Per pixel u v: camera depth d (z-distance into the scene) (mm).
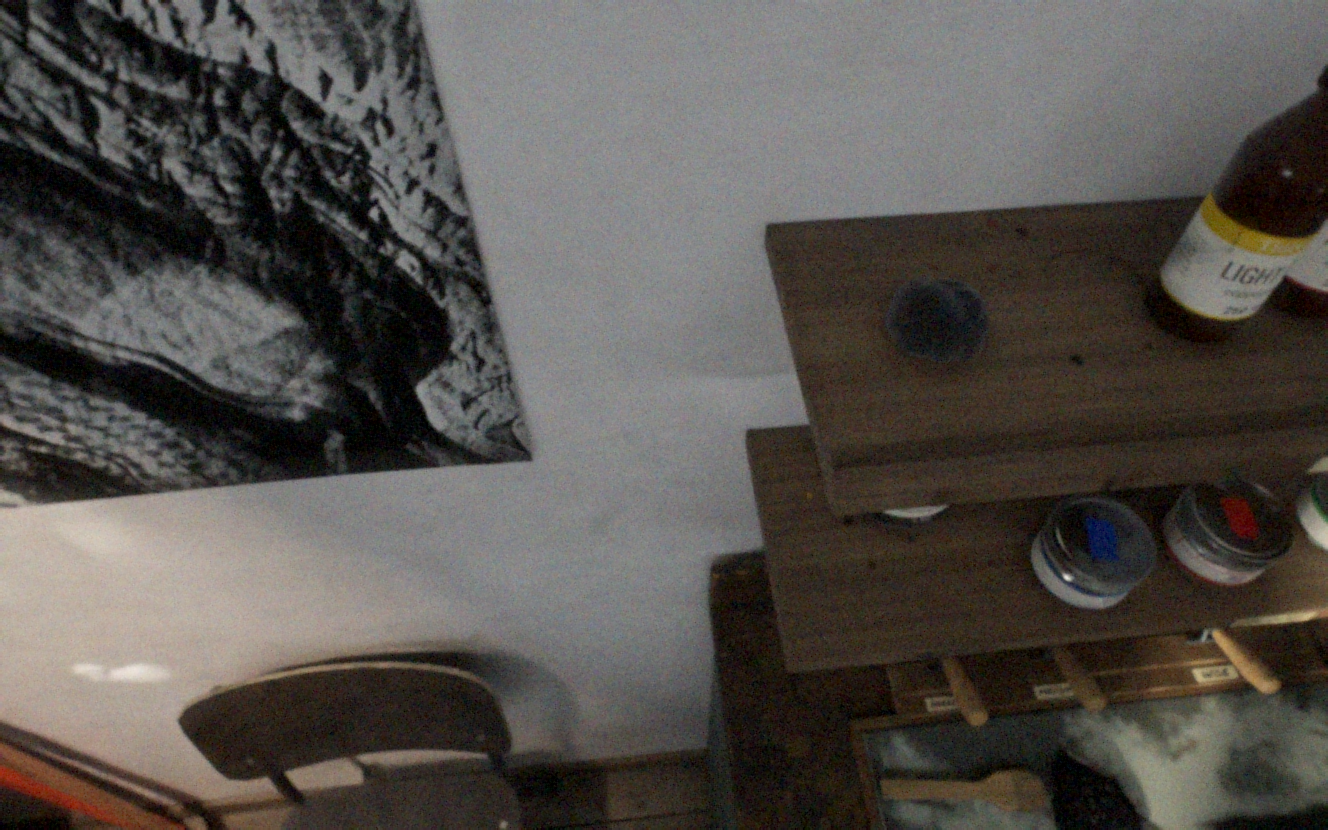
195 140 514
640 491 907
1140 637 1039
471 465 820
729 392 782
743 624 1064
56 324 620
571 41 491
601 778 1783
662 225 612
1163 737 962
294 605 1042
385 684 1127
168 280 599
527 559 1006
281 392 708
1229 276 491
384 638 1149
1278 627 1043
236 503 846
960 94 547
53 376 662
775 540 750
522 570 1028
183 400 702
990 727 971
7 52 459
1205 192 639
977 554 739
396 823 1320
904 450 484
